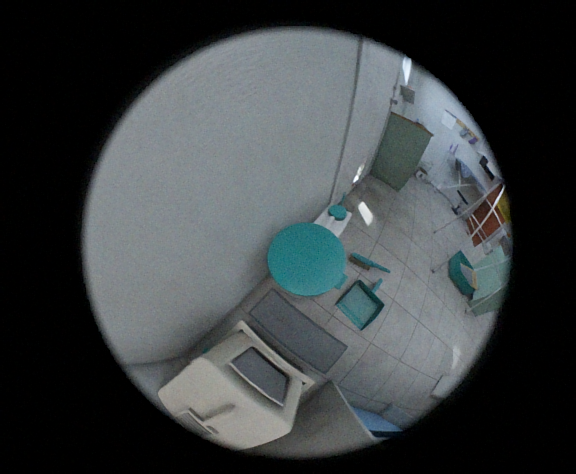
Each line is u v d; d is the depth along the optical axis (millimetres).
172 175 118
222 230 276
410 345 445
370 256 772
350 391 353
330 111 258
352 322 575
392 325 539
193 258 241
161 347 213
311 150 337
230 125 138
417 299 599
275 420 102
